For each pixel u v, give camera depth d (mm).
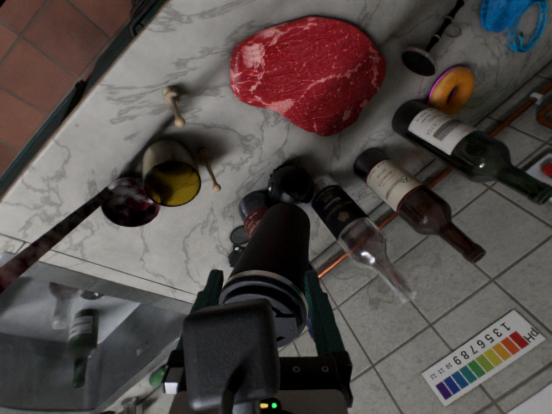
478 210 615
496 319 513
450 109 587
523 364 465
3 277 204
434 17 477
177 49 362
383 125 586
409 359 561
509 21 525
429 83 564
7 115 1022
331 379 140
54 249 467
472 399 481
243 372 70
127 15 987
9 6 836
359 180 664
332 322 194
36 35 920
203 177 496
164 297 647
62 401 796
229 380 69
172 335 794
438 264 611
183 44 361
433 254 626
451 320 552
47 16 902
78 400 830
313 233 722
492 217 593
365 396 575
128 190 451
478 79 611
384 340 603
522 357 470
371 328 629
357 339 635
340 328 668
